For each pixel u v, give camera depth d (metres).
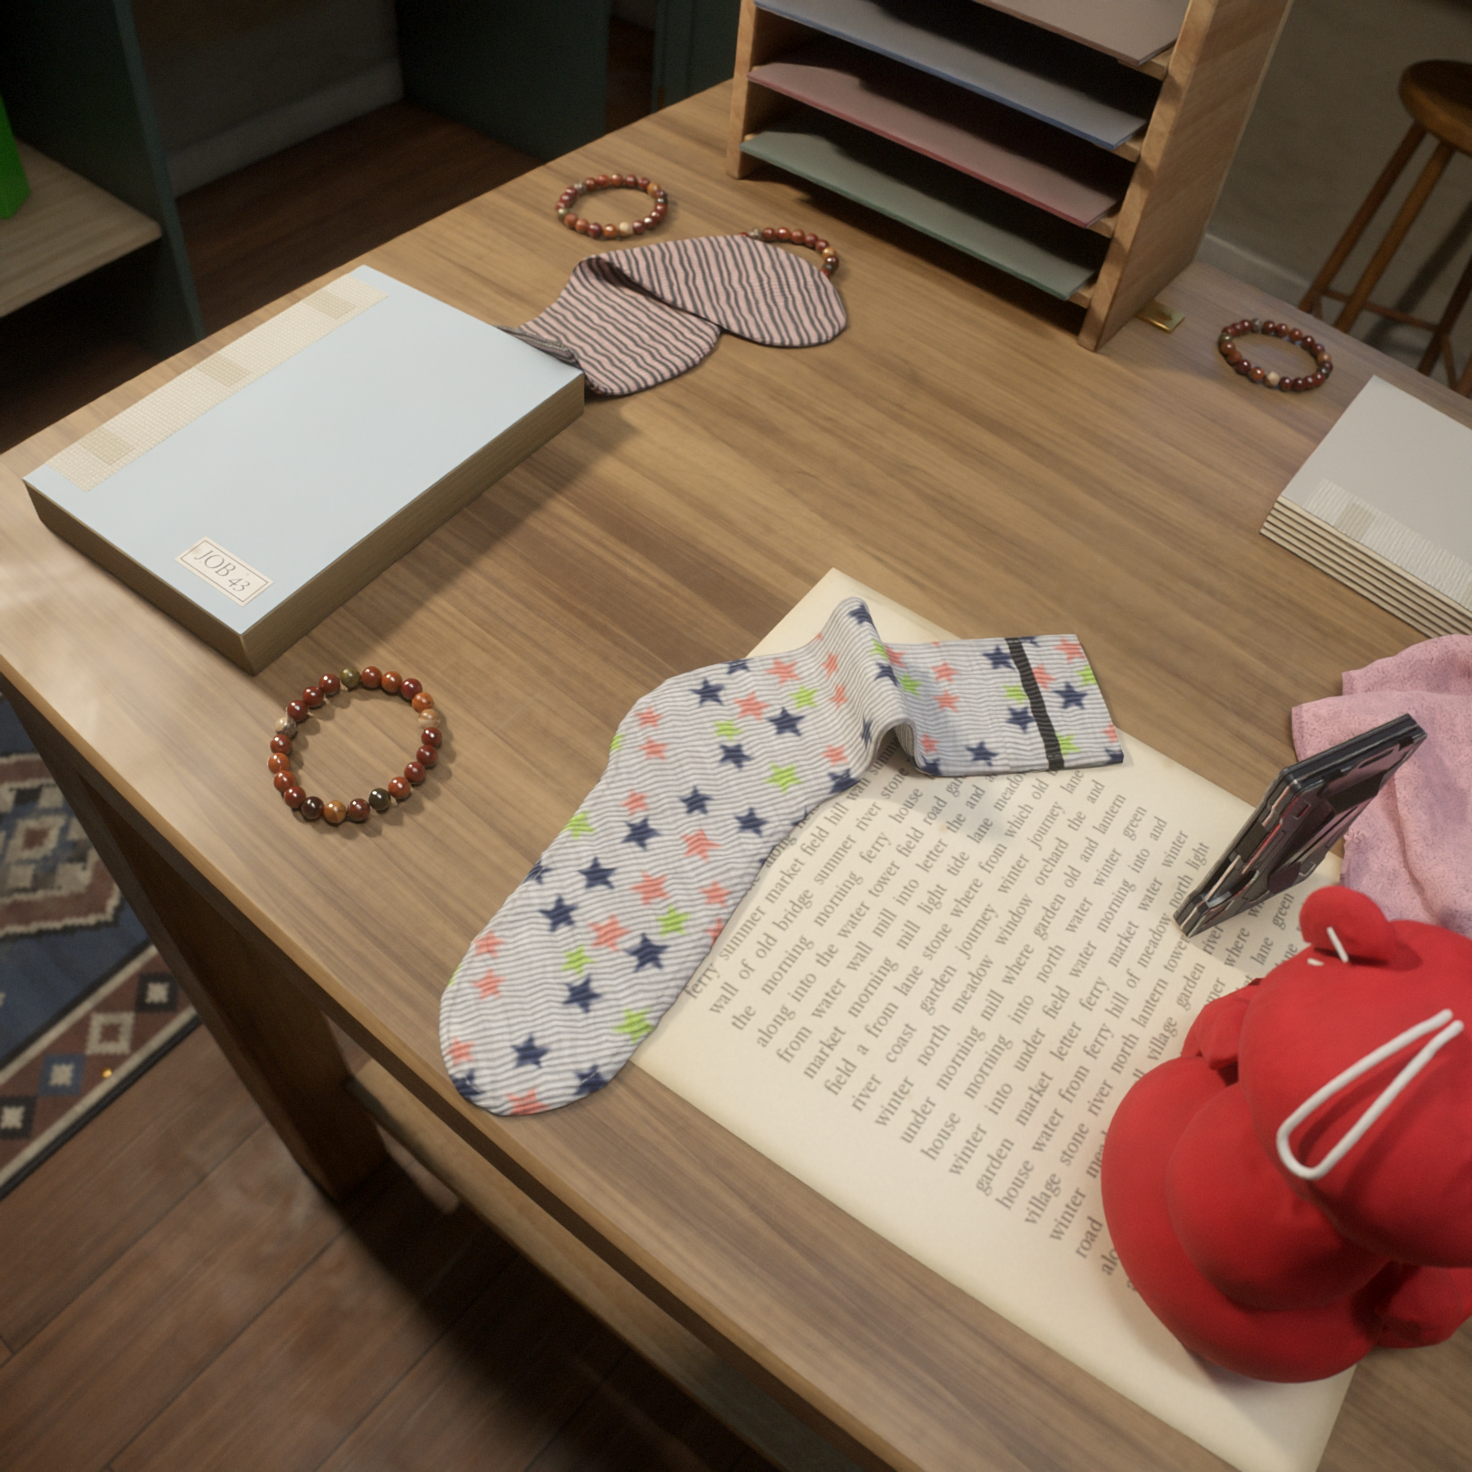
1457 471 0.564
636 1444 1.031
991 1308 0.336
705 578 0.504
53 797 1.380
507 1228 0.935
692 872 0.414
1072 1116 0.374
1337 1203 0.243
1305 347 0.657
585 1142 0.358
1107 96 0.573
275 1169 1.153
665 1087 0.371
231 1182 1.139
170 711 0.439
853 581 0.510
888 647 0.483
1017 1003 0.397
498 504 0.520
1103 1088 0.381
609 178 0.687
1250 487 0.576
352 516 0.475
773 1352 0.325
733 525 0.525
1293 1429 0.318
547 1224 0.940
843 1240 0.346
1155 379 0.623
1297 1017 0.257
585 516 0.520
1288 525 0.542
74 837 1.351
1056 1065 0.385
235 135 2.236
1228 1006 0.329
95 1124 1.157
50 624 0.459
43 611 0.463
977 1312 0.335
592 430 0.555
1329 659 0.509
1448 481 0.558
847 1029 0.388
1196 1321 0.303
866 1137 0.366
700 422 0.565
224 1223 1.114
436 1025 0.376
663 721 0.452
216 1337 1.048
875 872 0.424
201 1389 1.018
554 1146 0.356
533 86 2.260
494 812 0.426
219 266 2.073
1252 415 0.613
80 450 0.486
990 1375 0.324
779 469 0.550
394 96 2.493
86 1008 1.227
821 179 0.654
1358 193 2.071
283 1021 0.855
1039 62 0.590
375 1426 1.017
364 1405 1.027
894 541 0.527
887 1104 0.373
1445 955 0.253
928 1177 0.359
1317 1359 0.291
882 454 0.563
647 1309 0.906
